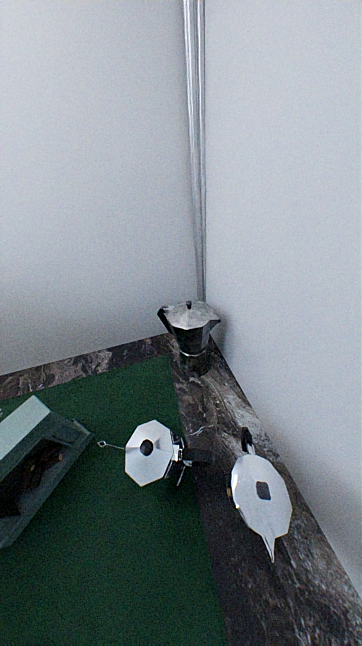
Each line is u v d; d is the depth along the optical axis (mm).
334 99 129
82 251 437
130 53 270
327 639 210
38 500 326
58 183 344
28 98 272
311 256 178
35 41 244
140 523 303
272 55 167
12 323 513
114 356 648
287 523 211
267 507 220
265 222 232
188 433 410
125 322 629
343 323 163
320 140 145
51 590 259
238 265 333
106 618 236
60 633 231
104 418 461
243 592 241
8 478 311
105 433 430
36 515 326
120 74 281
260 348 327
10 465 275
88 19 244
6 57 246
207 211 417
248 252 289
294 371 248
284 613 226
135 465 247
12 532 295
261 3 165
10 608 251
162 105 314
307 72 142
